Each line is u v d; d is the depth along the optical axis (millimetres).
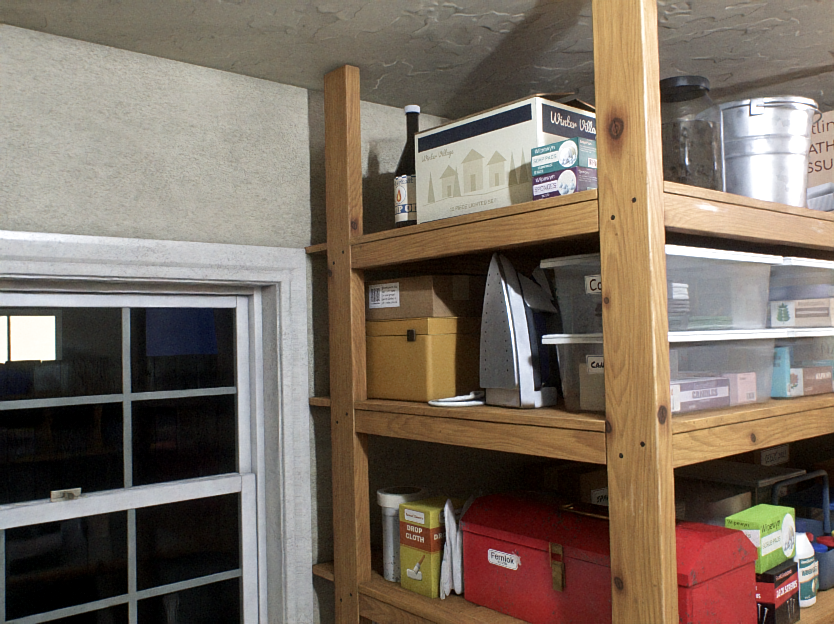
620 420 1130
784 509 1405
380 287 1670
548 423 1235
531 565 1382
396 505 1643
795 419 1350
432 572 1530
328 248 1721
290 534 1745
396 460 1959
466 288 1618
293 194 1801
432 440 1454
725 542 1213
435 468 2040
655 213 1103
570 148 1241
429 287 1559
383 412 1570
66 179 1485
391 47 1591
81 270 1483
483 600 1475
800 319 1588
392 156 1992
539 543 1365
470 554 1502
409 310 1602
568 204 1209
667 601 1082
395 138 2001
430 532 1532
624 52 1126
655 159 1108
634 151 1113
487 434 1342
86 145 1511
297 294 1776
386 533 1659
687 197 1161
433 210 1547
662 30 1538
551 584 1347
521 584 1401
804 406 1369
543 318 1618
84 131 1510
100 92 1532
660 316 1100
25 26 1440
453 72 1750
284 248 1756
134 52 1579
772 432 1296
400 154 2009
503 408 1394
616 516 1136
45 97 1467
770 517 1348
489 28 1506
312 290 1823
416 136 1585
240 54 1608
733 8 1441
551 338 1306
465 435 1385
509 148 1398
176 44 1545
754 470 2120
